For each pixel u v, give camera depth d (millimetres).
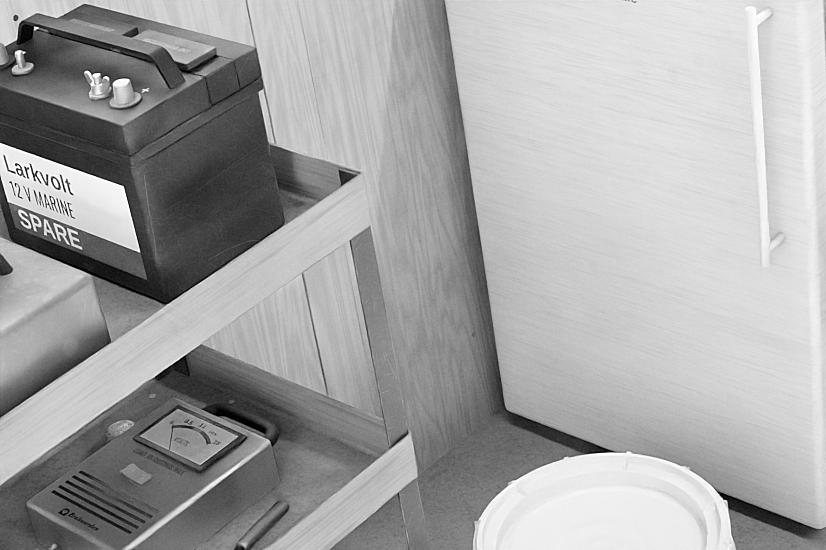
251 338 2434
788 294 2314
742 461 2521
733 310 2392
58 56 1852
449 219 2680
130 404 2247
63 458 2172
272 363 2477
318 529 1950
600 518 2275
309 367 2535
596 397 2660
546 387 2724
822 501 2462
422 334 2702
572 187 2480
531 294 2644
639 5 2244
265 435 2083
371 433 2080
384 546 2661
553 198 2516
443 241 2683
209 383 2259
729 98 2222
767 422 2451
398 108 2534
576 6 2314
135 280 1825
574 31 2338
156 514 1959
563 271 2575
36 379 1632
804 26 2100
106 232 1817
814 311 2302
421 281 2669
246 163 1838
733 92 2213
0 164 1893
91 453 2173
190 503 1973
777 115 2185
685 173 2331
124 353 1677
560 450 2789
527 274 2628
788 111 2171
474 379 2826
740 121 2228
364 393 2638
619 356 2584
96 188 1789
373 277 1917
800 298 2304
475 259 2751
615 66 2321
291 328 2487
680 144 2312
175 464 2028
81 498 1999
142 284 1820
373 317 1933
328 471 2082
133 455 2053
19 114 1813
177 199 1780
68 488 2018
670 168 2344
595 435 2703
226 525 2027
